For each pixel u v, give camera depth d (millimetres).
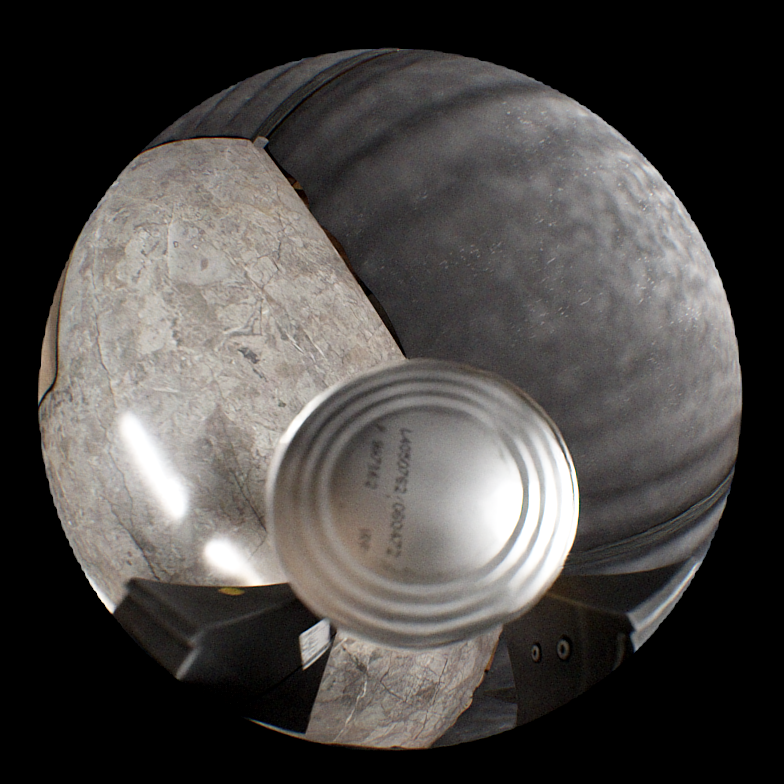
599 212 238
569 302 329
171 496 160
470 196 325
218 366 235
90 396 113
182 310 211
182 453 182
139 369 164
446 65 133
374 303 624
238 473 219
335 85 243
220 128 240
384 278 470
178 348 202
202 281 236
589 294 306
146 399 165
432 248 404
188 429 193
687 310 197
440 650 302
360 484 59
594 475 422
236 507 205
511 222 326
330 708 135
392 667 231
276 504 57
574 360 368
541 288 349
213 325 240
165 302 195
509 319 391
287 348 311
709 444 221
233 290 269
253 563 193
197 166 230
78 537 51
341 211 424
